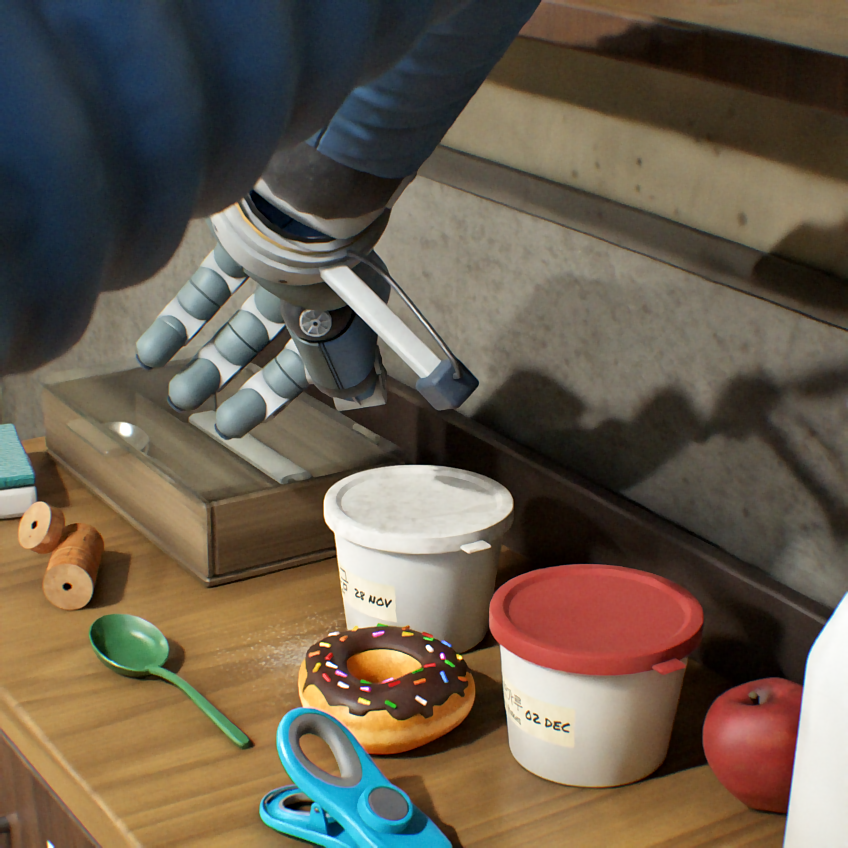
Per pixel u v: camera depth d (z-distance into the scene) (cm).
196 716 101.3
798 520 102.8
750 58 66.6
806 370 100.0
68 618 112.2
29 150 26.2
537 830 91.0
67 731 99.3
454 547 104.2
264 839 89.9
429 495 110.0
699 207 105.4
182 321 110.8
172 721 100.7
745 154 101.2
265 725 100.5
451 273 128.3
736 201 102.6
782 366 101.6
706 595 106.0
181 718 101.0
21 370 30.5
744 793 90.9
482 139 122.5
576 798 93.9
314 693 98.4
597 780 94.4
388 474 112.8
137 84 27.6
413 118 69.7
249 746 98.4
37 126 26.1
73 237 27.4
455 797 93.9
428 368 84.6
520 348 123.0
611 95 110.1
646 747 94.5
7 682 104.3
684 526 111.7
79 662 106.9
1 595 115.0
